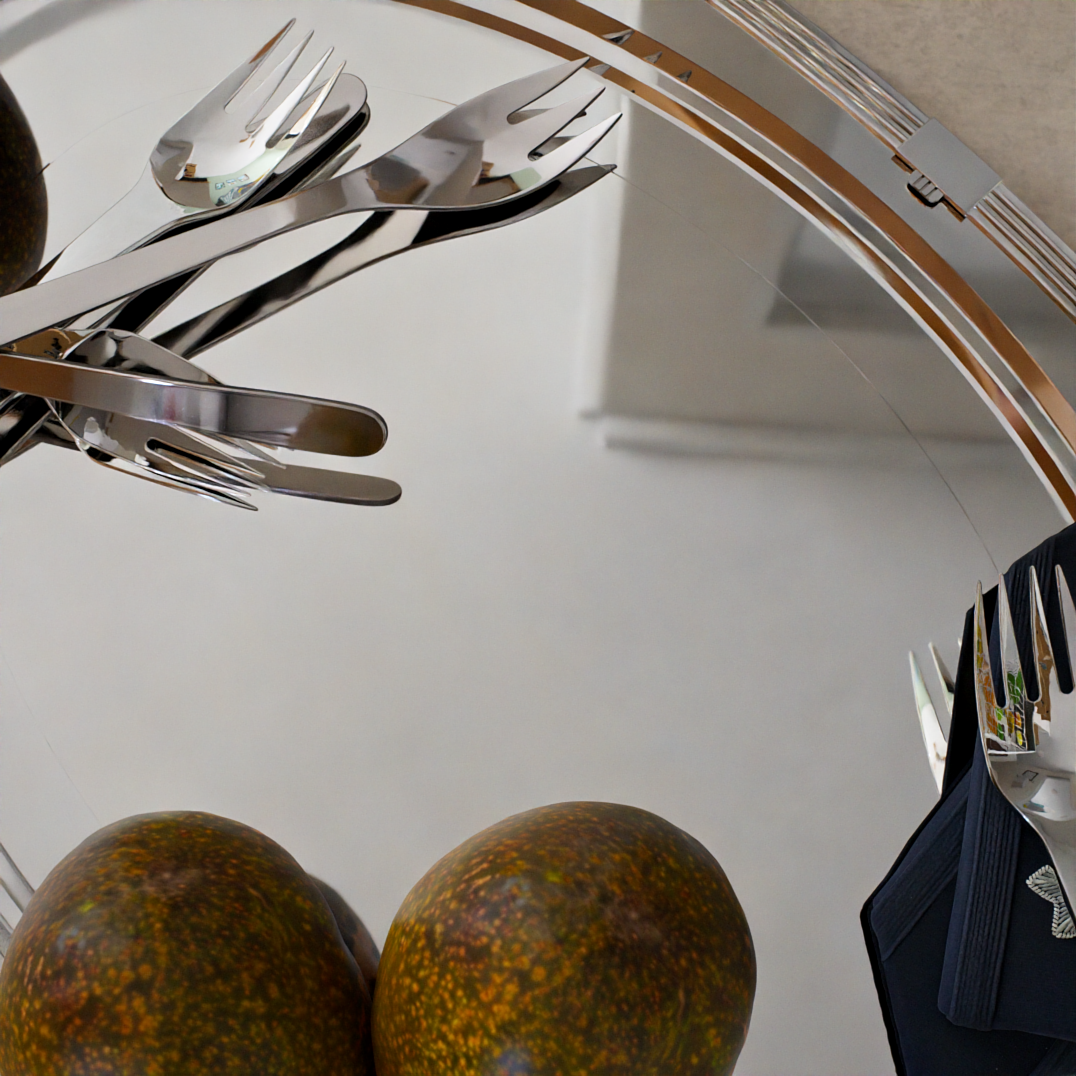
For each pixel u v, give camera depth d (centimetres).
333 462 42.6
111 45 45.7
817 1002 39.2
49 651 41.1
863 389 43.4
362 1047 33.6
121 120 45.1
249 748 40.6
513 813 40.3
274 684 41.0
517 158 44.4
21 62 45.5
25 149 44.8
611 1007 30.4
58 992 31.1
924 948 38.7
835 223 44.5
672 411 43.1
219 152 43.8
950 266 43.6
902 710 41.2
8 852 39.8
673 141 45.2
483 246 44.3
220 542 42.0
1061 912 37.9
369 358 43.4
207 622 41.4
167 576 41.7
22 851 39.8
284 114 43.7
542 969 30.4
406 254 44.2
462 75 45.6
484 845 32.5
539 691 41.1
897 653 41.5
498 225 44.4
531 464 42.7
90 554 41.8
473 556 42.0
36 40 45.7
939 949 38.7
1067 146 45.6
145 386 40.2
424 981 31.4
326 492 42.4
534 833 32.3
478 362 43.4
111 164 44.7
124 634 41.3
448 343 43.5
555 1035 30.2
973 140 45.5
